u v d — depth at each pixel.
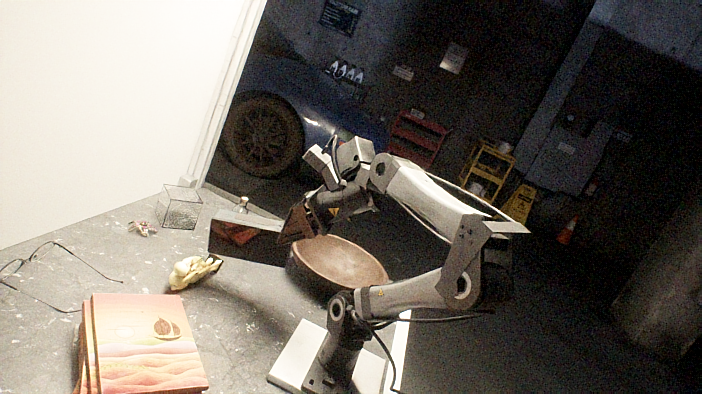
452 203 0.628
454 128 6.870
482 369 2.424
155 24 0.861
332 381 0.743
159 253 0.930
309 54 7.025
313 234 0.815
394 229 3.955
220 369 0.712
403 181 0.701
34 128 0.702
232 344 0.775
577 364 2.974
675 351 3.837
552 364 2.823
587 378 2.845
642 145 6.436
